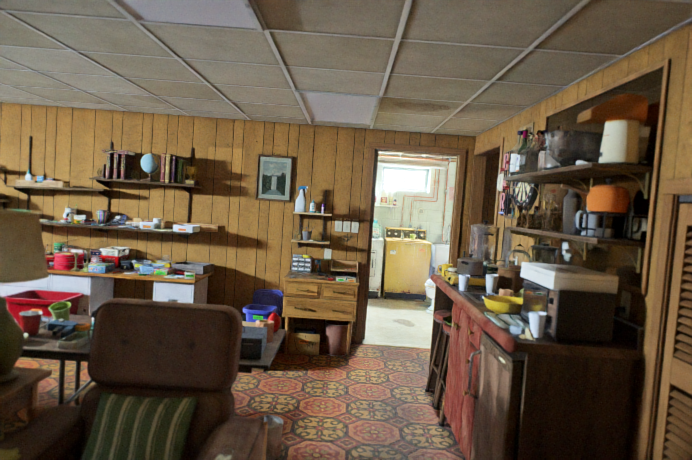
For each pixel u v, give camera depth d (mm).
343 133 5062
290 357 4573
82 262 4660
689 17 1848
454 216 5111
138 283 5140
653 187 2019
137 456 1601
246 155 5072
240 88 3616
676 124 1927
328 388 3878
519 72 2712
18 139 5059
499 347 2246
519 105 3523
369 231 5117
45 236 5112
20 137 5059
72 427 1703
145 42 2648
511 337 2075
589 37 2121
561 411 2055
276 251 5125
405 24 2121
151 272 4658
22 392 1817
